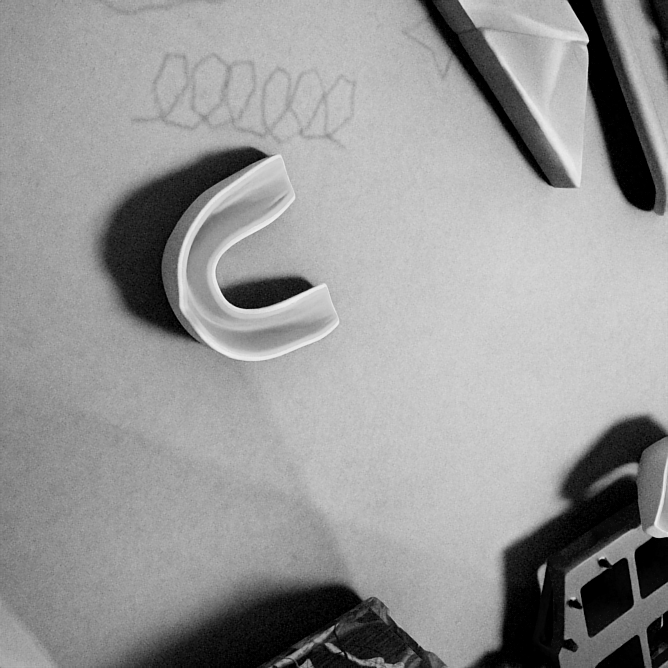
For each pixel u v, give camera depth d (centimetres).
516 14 27.2
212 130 24.3
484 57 27.5
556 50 28.4
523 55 27.6
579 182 30.3
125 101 22.9
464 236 29.8
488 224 30.3
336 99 26.2
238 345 24.2
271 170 24.6
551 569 33.1
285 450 27.6
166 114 23.6
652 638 38.9
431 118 28.2
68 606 24.7
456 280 30.0
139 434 24.9
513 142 30.2
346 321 27.9
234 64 24.3
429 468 31.0
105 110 22.7
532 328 32.4
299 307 25.8
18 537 23.6
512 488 33.4
